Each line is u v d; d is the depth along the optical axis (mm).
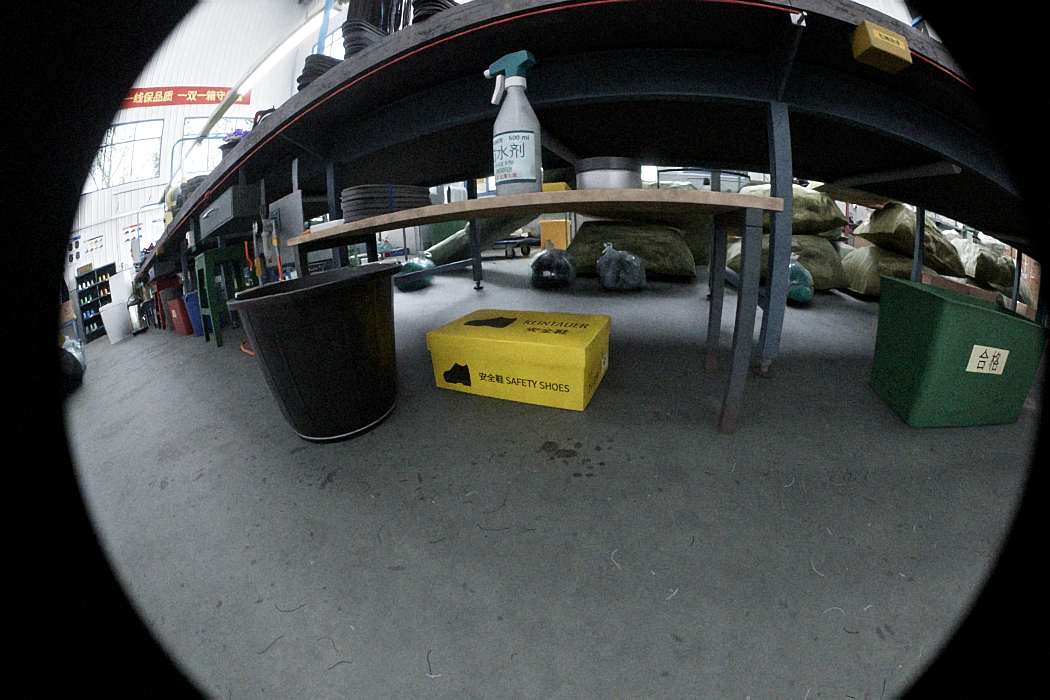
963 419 331
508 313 771
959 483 231
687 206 457
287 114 546
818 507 309
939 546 170
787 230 552
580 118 812
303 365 411
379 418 539
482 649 206
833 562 230
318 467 423
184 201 900
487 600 255
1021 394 225
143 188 2981
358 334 459
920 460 314
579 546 318
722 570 265
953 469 261
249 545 257
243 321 382
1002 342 242
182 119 3344
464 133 887
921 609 120
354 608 224
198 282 1052
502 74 456
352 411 483
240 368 810
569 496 392
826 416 491
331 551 285
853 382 597
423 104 725
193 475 336
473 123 802
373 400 514
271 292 521
